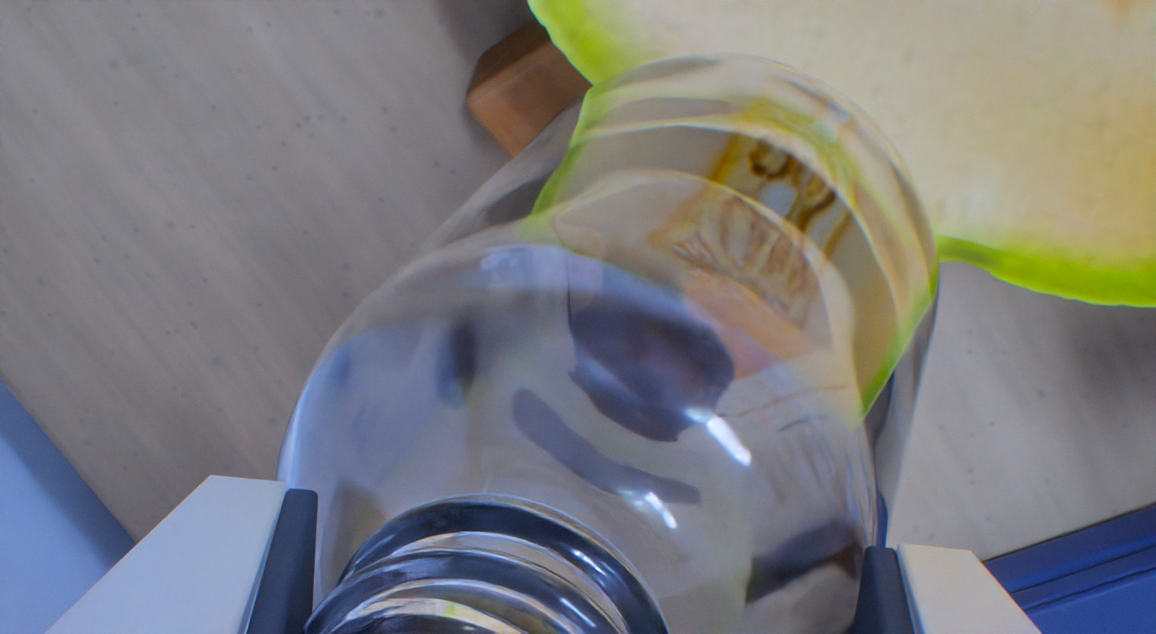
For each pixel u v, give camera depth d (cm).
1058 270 23.6
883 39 22.0
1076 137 22.4
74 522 40.2
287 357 35.6
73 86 32.6
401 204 33.2
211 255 34.4
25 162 33.7
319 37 31.4
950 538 35.9
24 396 37.0
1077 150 22.5
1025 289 32.4
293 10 31.1
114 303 35.4
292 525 12.7
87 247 34.7
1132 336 32.6
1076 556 34.7
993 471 34.8
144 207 34.0
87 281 35.1
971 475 35.0
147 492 38.1
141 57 32.1
